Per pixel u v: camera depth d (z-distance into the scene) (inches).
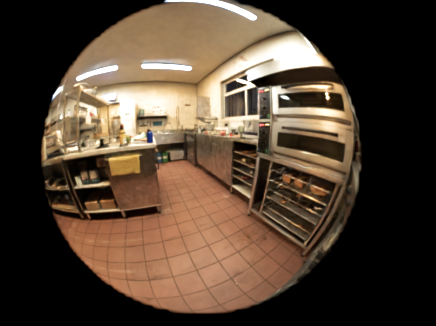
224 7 20.85
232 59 79.65
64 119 23.51
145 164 44.27
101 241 28.19
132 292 11.27
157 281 19.57
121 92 115.46
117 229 37.71
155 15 24.37
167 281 20.29
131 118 112.90
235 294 15.12
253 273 21.74
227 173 69.82
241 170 61.12
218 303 12.29
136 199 45.46
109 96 106.76
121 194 42.14
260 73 28.35
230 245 34.77
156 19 28.80
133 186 43.87
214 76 110.19
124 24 21.46
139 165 42.18
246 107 83.50
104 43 30.70
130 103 108.18
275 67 22.97
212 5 19.87
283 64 20.31
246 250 31.56
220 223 46.61
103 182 40.23
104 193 46.39
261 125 38.33
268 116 34.60
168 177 95.63
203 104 125.01
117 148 37.56
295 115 27.01
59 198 31.49
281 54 41.00
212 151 80.89
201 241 37.41
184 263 27.85
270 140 35.96
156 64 86.03
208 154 90.76
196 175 99.73
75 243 17.32
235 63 77.95
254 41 51.21
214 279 21.83
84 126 102.42
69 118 25.06
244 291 15.57
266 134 36.98
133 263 24.14
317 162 21.47
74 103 84.90
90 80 72.49
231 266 26.06
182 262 28.19
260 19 24.86
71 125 77.17
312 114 20.90
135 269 21.95
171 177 95.71
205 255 31.21
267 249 29.86
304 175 32.60
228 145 65.72
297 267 16.64
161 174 101.91
